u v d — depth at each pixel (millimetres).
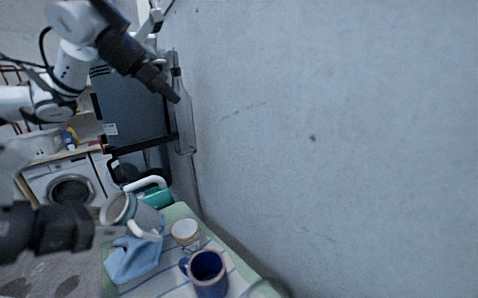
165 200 605
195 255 298
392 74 163
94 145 1506
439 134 145
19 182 1103
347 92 211
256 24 288
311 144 284
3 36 1109
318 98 249
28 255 1129
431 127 149
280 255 445
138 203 303
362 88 194
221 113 468
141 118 614
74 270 1040
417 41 137
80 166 1457
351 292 286
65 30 208
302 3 213
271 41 278
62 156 1281
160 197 594
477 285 142
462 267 150
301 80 261
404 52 148
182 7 465
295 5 222
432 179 158
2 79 1175
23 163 138
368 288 255
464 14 107
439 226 161
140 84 577
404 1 133
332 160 260
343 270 290
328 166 269
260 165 406
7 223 135
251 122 387
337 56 205
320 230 314
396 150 182
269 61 296
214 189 649
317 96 249
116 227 245
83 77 318
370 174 216
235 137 450
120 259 366
